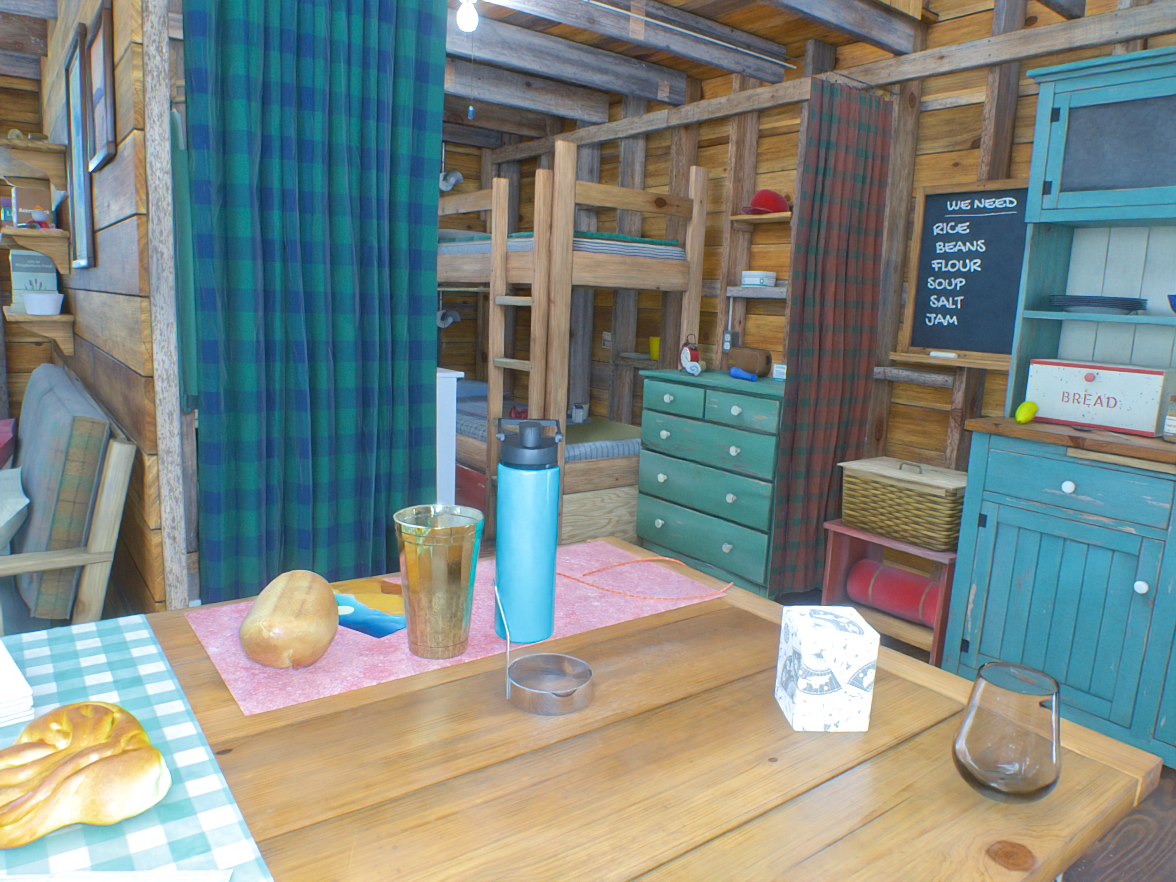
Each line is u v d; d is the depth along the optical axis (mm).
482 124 4600
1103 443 2088
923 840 624
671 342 4184
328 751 714
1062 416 2351
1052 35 2511
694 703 834
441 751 723
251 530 1814
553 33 3391
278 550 1899
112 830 588
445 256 4170
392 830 612
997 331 2772
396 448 2015
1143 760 747
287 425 1857
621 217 4362
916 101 3078
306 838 597
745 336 3913
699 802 665
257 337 1750
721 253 3997
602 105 4341
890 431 3316
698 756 735
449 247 4241
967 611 2449
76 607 1689
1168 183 2078
